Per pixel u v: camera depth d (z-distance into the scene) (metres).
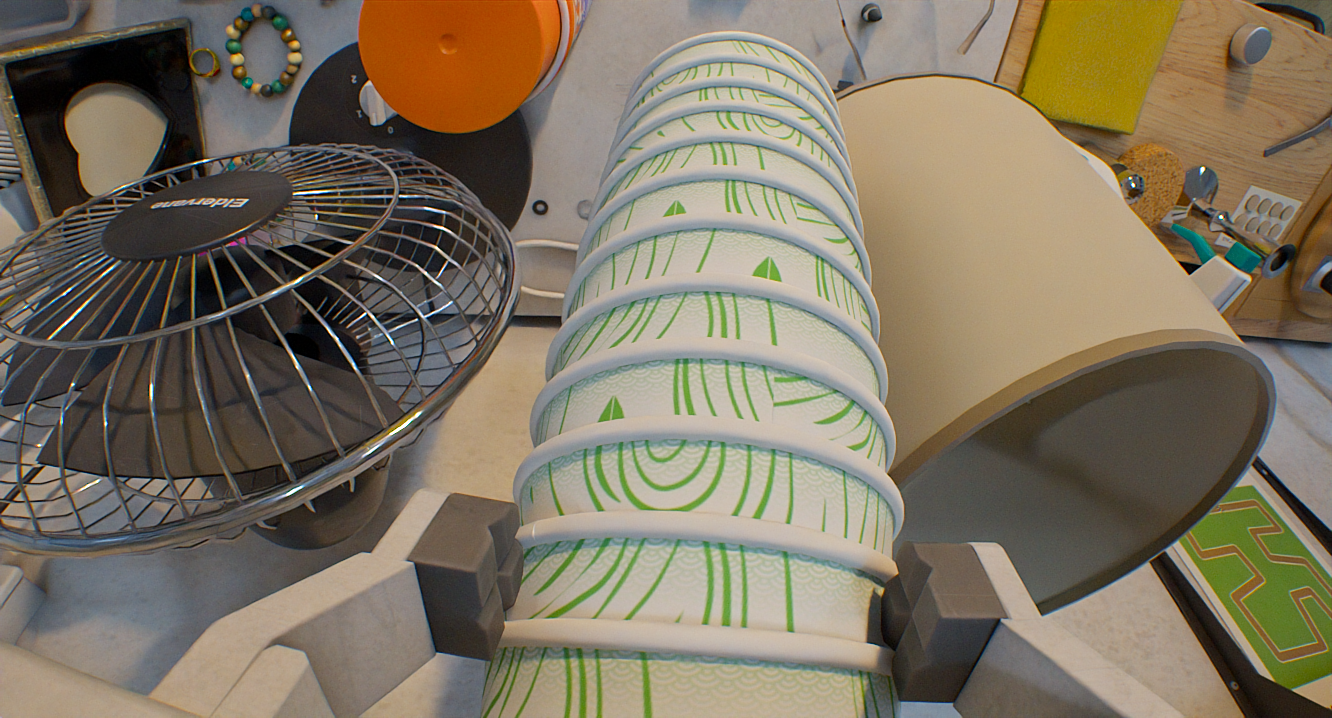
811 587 0.078
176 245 0.174
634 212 0.131
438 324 0.287
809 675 0.070
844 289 0.121
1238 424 0.192
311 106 0.395
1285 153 0.511
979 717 0.066
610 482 0.088
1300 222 0.569
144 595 0.313
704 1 0.389
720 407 0.092
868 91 0.260
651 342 0.098
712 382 0.095
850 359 0.109
